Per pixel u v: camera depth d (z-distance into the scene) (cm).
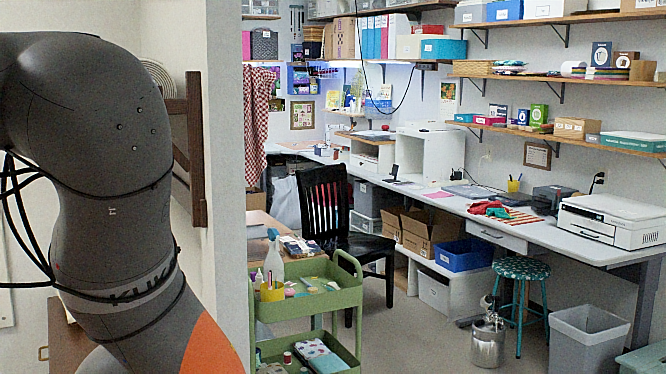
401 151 419.8
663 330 280.6
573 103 318.9
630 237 251.0
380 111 452.9
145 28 245.4
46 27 242.0
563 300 337.5
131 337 63.7
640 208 266.9
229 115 162.7
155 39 225.8
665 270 277.3
